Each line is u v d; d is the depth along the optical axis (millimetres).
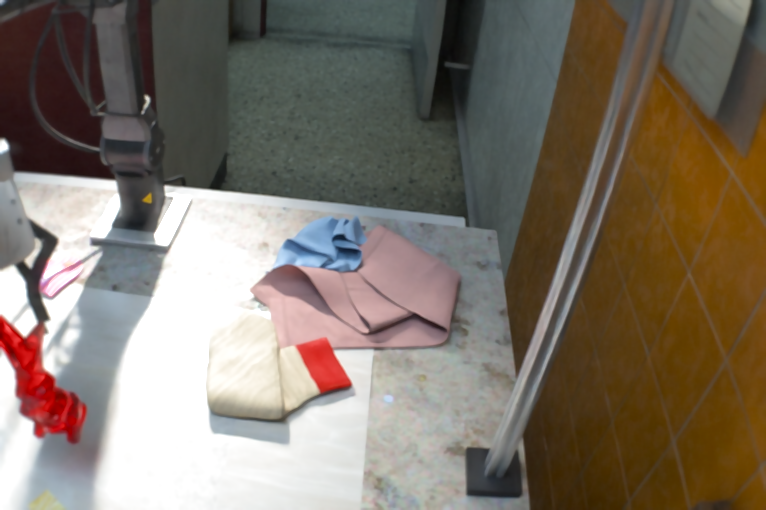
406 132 2859
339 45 3644
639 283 899
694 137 756
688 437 684
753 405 553
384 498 642
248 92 3042
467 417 739
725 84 628
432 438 711
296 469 658
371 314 837
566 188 1311
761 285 574
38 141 1577
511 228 1795
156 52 1464
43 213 957
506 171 1931
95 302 816
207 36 1900
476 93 2661
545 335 526
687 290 746
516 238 1723
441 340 824
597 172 430
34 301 503
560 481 1118
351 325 832
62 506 536
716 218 688
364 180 2510
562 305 511
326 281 871
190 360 760
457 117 3028
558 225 1347
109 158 869
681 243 776
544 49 1571
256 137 2699
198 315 822
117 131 844
